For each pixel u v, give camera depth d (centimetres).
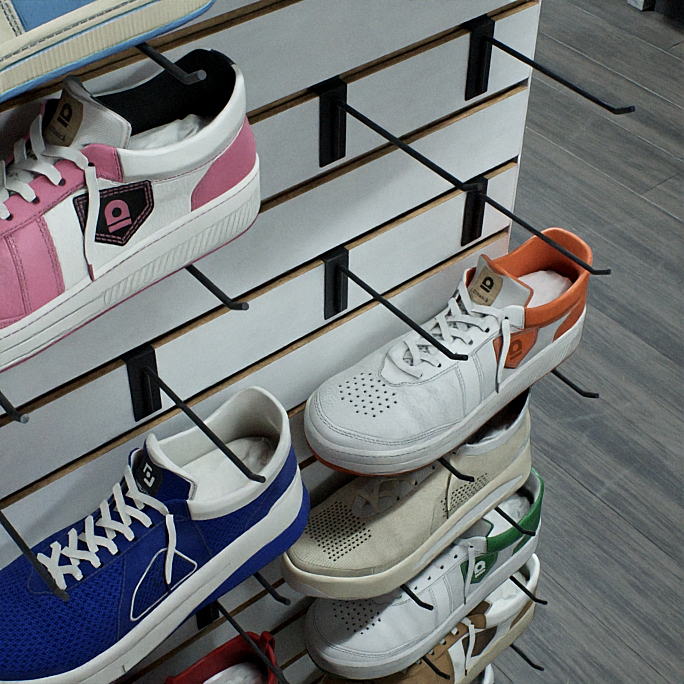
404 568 107.0
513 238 253.8
